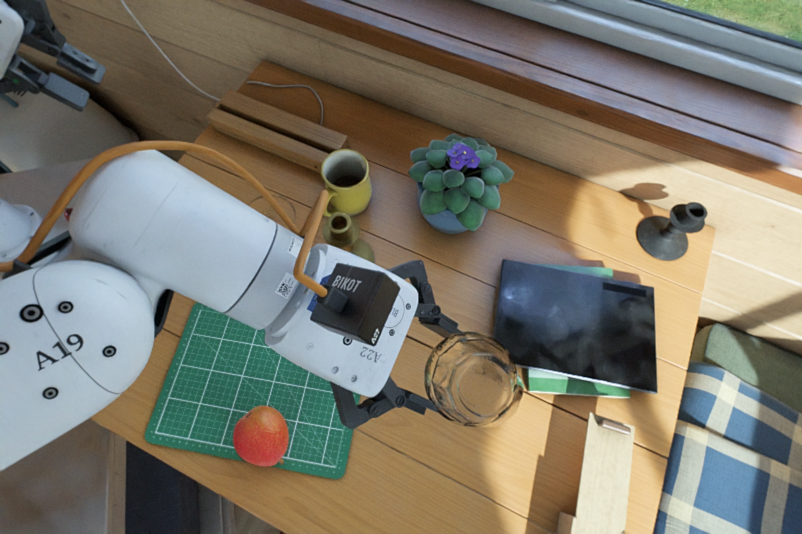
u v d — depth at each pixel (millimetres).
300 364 323
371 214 773
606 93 624
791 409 911
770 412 907
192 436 623
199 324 689
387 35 677
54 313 188
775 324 923
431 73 755
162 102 1323
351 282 264
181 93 1220
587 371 643
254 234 279
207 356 669
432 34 671
